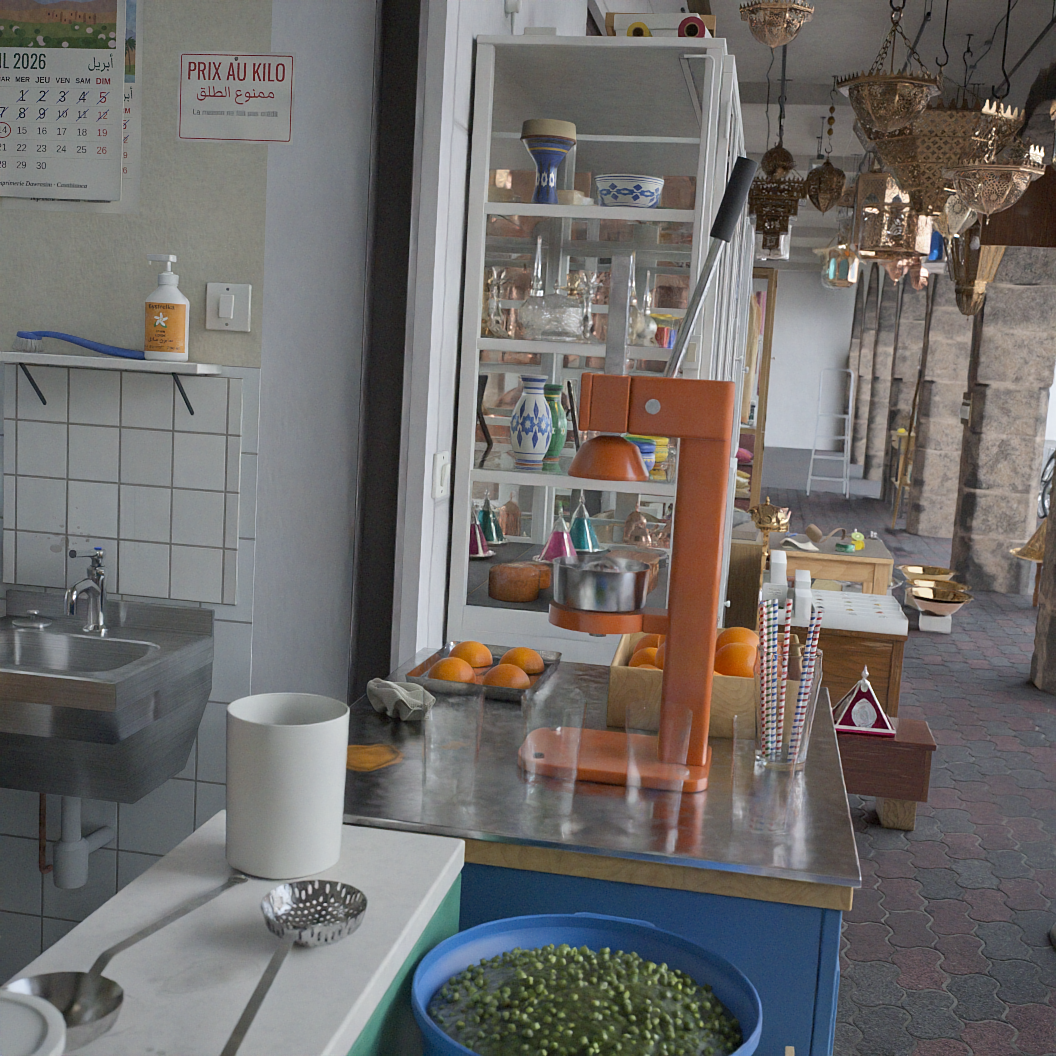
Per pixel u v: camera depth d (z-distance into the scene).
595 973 1.147
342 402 2.232
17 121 2.269
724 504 1.543
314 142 2.189
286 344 2.238
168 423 2.285
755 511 6.706
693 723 1.575
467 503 2.399
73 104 2.247
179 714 2.221
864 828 4.068
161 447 2.292
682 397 1.527
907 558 10.169
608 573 1.545
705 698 1.570
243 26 2.187
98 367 2.201
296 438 2.255
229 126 2.211
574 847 1.357
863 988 3.005
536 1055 1.042
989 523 8.733
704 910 1.352
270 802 1.202
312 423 2.246
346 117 2.174
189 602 2.323
